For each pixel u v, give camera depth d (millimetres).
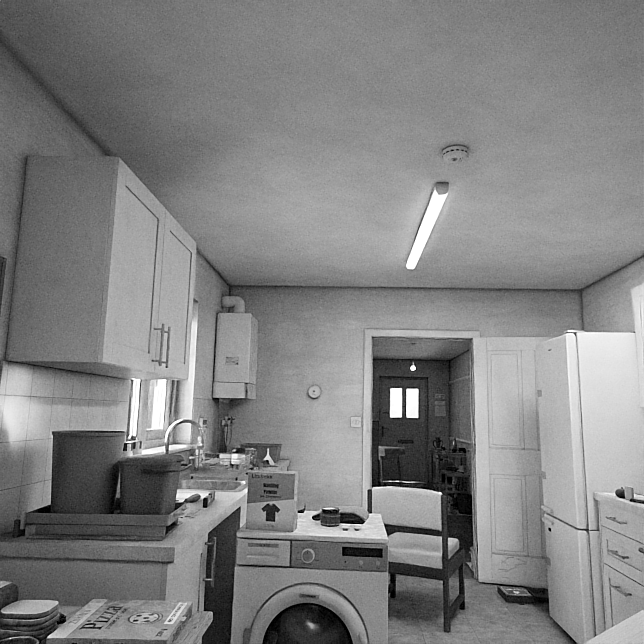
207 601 2832
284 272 4733
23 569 1754
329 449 4990
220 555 2863
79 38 1809
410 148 2484
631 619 1694
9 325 1888
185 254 2777
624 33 1725
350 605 2185
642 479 3372
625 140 2375
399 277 4806
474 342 4986
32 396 2021
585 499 3382
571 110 2154
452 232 3599
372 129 2327
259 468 3948
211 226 3600
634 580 2939
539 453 4715
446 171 2708
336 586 2218
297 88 2048
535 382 4814
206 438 4436
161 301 2417
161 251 2407
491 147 2459
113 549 1739
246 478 3583
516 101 2100
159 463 1883
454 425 11045
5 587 1422
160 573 1730
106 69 1968
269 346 5161
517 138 2375
